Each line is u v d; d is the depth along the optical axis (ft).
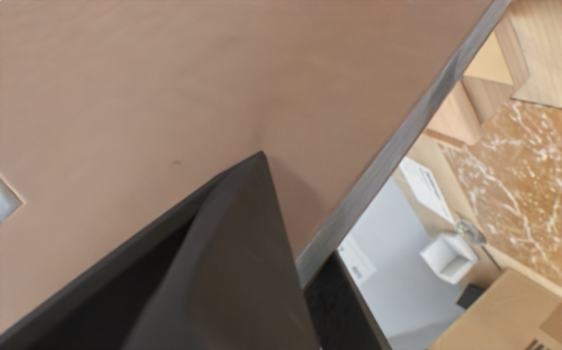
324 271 0.272
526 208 1.619
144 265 0.174
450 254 2.745
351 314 0.243
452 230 2.663
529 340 1.860
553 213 1.464
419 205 2.887
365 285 3.250
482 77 0.821
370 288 3.276
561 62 0.965
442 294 3.582
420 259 3.363
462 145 1.086
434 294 3.546
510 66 1.057
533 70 1.075
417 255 3.339
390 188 3.054
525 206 1.615
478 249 2.491
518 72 1.075
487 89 1.053
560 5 0.846
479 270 2.761
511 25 1.015
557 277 1.783
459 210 2.313
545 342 1.801
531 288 2.051
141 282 0.170
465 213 2.267
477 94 1.046
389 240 3.194
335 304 0.253
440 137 1.161
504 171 1.574
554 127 1.144
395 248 3.238
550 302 1.926
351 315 0.243
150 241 0.182
